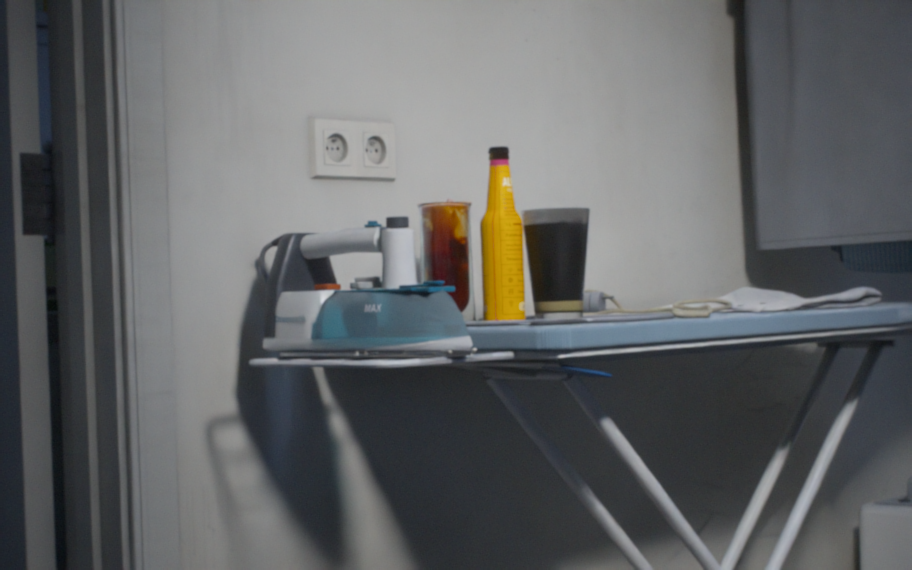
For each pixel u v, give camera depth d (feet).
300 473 6.790
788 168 8.737
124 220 6.124
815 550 9.749
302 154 6.828
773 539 9.416
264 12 6.690
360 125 7.033
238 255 6.569
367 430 7.075
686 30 8.869
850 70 8.451
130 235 6.141
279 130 6.738
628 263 8.455
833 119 8.551
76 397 6.256
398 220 5.989
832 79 8.547
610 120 8.364
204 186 6.449
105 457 6.200
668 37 8.746
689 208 8.861
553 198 8.021
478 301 7.609
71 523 6.380
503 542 7.708
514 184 7.810
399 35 7.259
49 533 6.399
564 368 6.061
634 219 8.499
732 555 7.997
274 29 6.728
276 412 6.701
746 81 9.291
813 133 8.604
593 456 8.216
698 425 8.888
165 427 6.244
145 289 6.187
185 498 6.355
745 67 9.286
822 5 8.560
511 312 6.600
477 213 7.614
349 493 6.991
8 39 6.304
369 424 7.084
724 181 9.112
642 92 8.568
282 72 6.755
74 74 6.195
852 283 10.121
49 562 6.397
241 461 6.562
